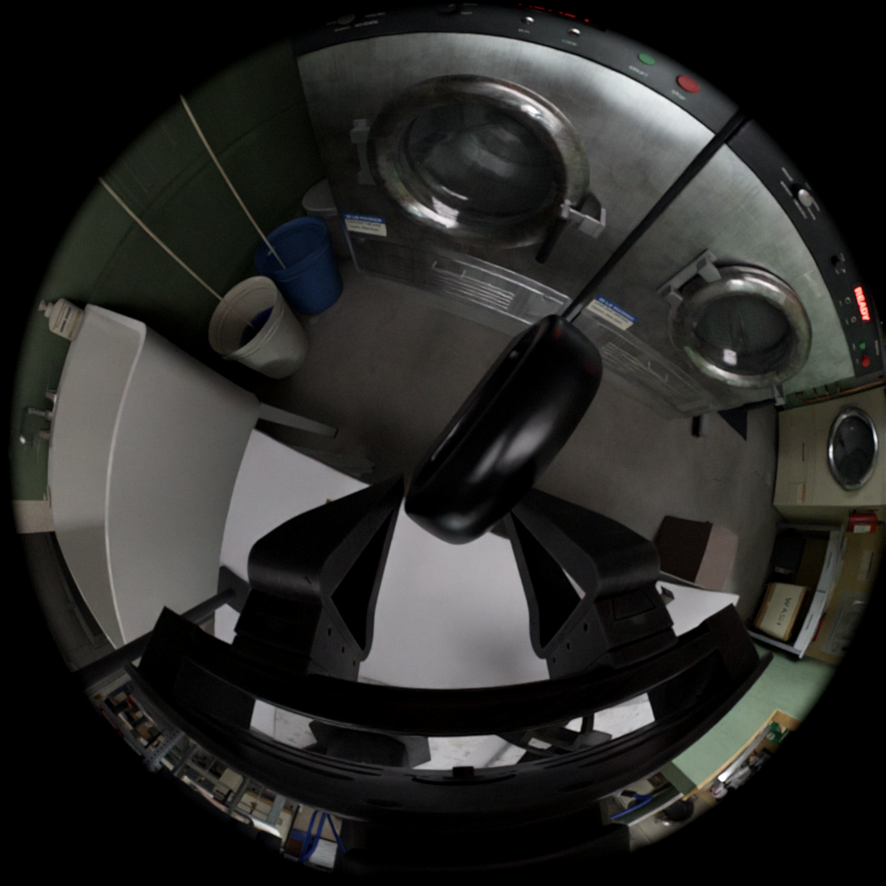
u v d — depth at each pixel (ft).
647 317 2.079
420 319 3.590
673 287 1.516
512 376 0.297
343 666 0.170
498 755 0.927
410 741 0.862
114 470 0.483
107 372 0.876
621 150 0.720
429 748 0.863
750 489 3.962
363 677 0.954
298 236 2.665
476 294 2.934
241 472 1.008
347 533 0.206
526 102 0.578
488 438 0.287
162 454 0.792
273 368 2.964
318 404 3.387
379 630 1.001
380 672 0.977
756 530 3.922
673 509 3.683
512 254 2.135
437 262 2.569
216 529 1.384
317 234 2.706
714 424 3.934
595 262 1.804
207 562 1.293
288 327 2.700
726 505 3.830
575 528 0.221
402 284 3.258
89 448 0.793
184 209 0.985
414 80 0.541
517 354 0.441
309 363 3.420
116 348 0.904
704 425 3.495
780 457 4.016
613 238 1.470
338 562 0.184
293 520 0.212
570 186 1.099
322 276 2.828
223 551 0.963
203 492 1.188
